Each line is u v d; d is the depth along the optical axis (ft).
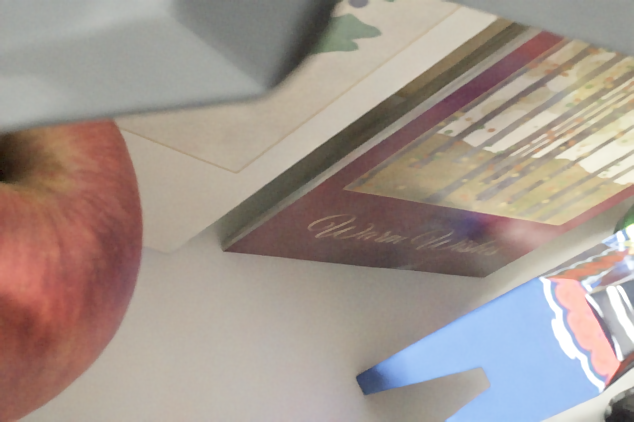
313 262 0.998
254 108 0.737
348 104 0.742
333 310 0.986
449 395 1.040
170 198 0.818
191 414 0.827
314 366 0.938
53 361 0.552
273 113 0.743
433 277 1.107
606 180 0.999
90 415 0.766
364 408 0.955
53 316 0.538
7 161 0.574
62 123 0.178
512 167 0.919
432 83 1.052
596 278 0.824
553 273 0.855
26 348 0.535
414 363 0.926
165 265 0.878
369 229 0.963
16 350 0.531
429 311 1.078
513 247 1.102
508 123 0.840
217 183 0.808
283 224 0.908
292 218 0.902
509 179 0.941
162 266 0.875
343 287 1.009
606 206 1.061
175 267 0.884
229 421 0.848
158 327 0.844
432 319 1.075
